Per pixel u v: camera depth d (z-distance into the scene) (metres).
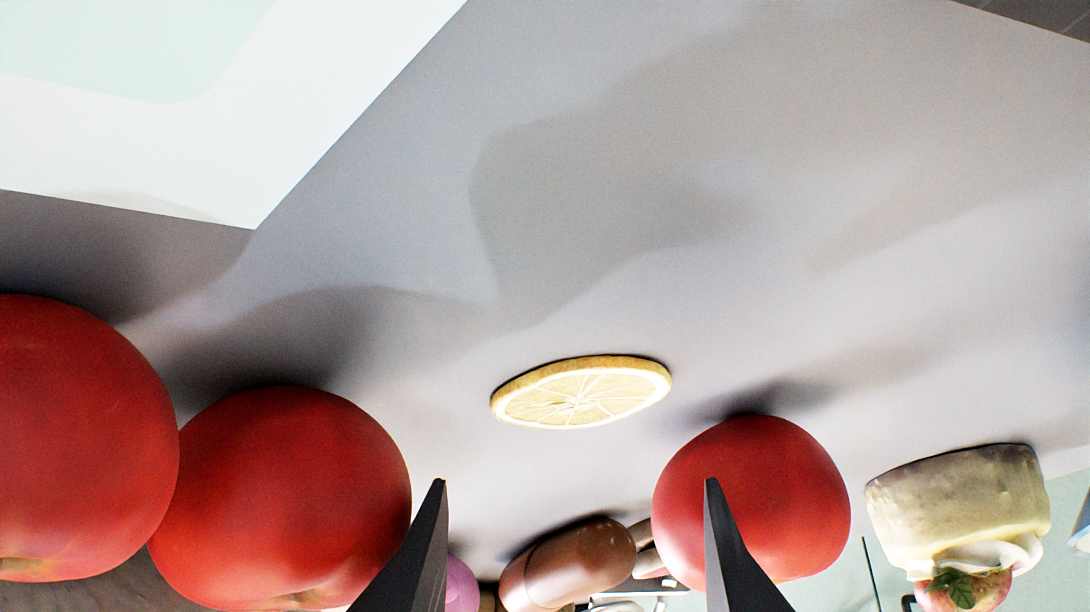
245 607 0.288
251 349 0.283
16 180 0.189
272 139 0.190
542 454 0.405
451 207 0.233
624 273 0.275
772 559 0.363
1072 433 0.508
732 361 0.345
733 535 0.276
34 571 0.229
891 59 0.207
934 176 0.253
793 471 0.365
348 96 0.182
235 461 0.269
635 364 0.326
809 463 0.370
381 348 0.295
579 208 0.242
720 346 0.332
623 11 0.183
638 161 0.227
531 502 0.466
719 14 0.187
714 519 0.282
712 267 0.280
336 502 0.274
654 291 0.288
